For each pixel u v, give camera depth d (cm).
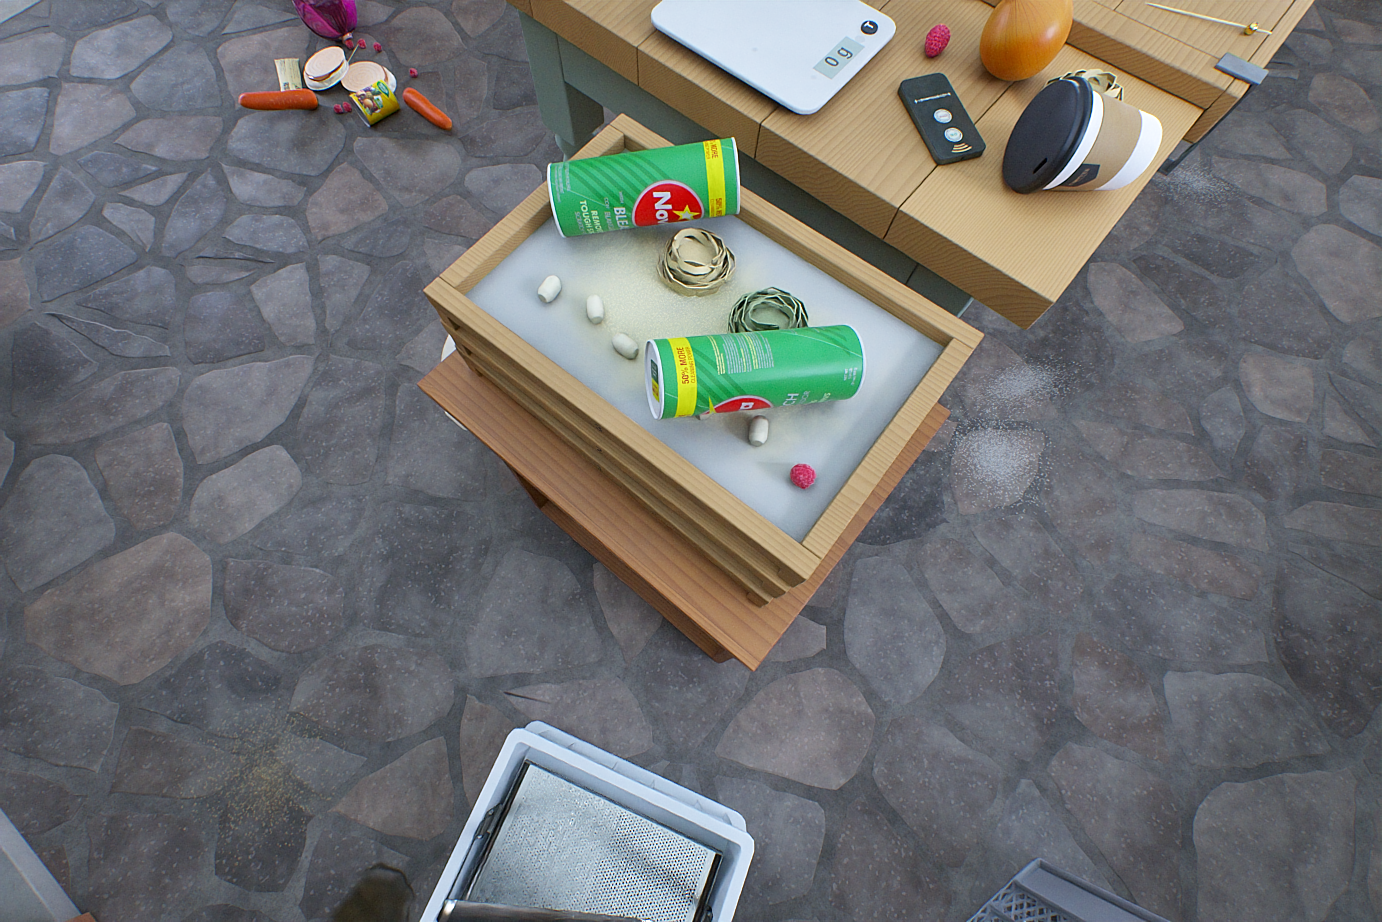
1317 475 134.1
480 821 97.7
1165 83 61.0
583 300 58.0
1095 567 126.8
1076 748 115.2
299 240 153.3
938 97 60.2
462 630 121.9
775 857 108.9
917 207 56.7
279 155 162.4
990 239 55.5
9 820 110.4
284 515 129.6
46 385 139.2
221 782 112.5
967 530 129.4
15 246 151.8
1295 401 139.9
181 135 164.1
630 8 65.4
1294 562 127.6
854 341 49.0
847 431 53.6
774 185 73.3
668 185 54.1
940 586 125.2
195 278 149.2
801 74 59.9
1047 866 106.5
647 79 66.0
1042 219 56.3
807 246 58.2
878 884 107.6
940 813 111.4
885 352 56.3
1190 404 139.7
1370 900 108.0
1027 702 117.9
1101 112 50.1
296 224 155.1
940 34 61.4
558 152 163.6
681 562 63.7
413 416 137.3
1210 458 135.2
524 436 68.3
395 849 109.1
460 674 119.1
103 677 118.7
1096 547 128.2
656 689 118.3
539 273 59.0
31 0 179.8
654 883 102.5
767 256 59.9
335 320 145.6
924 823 110.8
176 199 157.3
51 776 113.1
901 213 57.0
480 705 117.1
